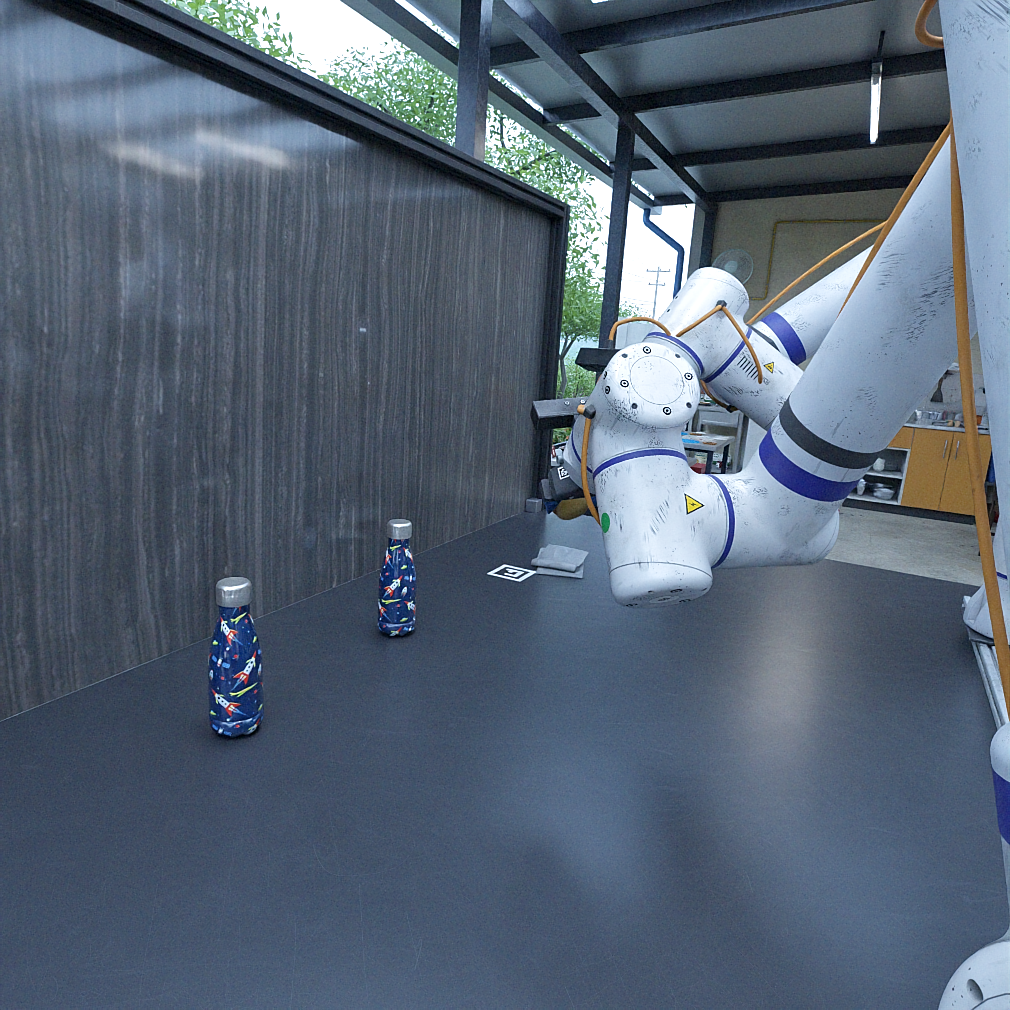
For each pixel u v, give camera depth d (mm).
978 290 321
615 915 640
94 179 877
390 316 1431
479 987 561
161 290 980
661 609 1403
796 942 623
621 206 4900
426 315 1540
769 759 904
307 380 1254
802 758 911
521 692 1036
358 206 1299
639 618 1349
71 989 537
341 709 958
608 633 1269
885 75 4127
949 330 544
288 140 1133
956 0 323
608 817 773
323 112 1169
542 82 4565
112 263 914
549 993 559
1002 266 299
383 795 785
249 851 689
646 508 682
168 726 892
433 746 885
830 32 3808
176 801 754
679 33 3629
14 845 678
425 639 1195
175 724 897
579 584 1519
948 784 875
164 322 992
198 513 1093
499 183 1645
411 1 3550
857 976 593
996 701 1049
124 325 941
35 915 601
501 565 1613
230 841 701
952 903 681
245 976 557
